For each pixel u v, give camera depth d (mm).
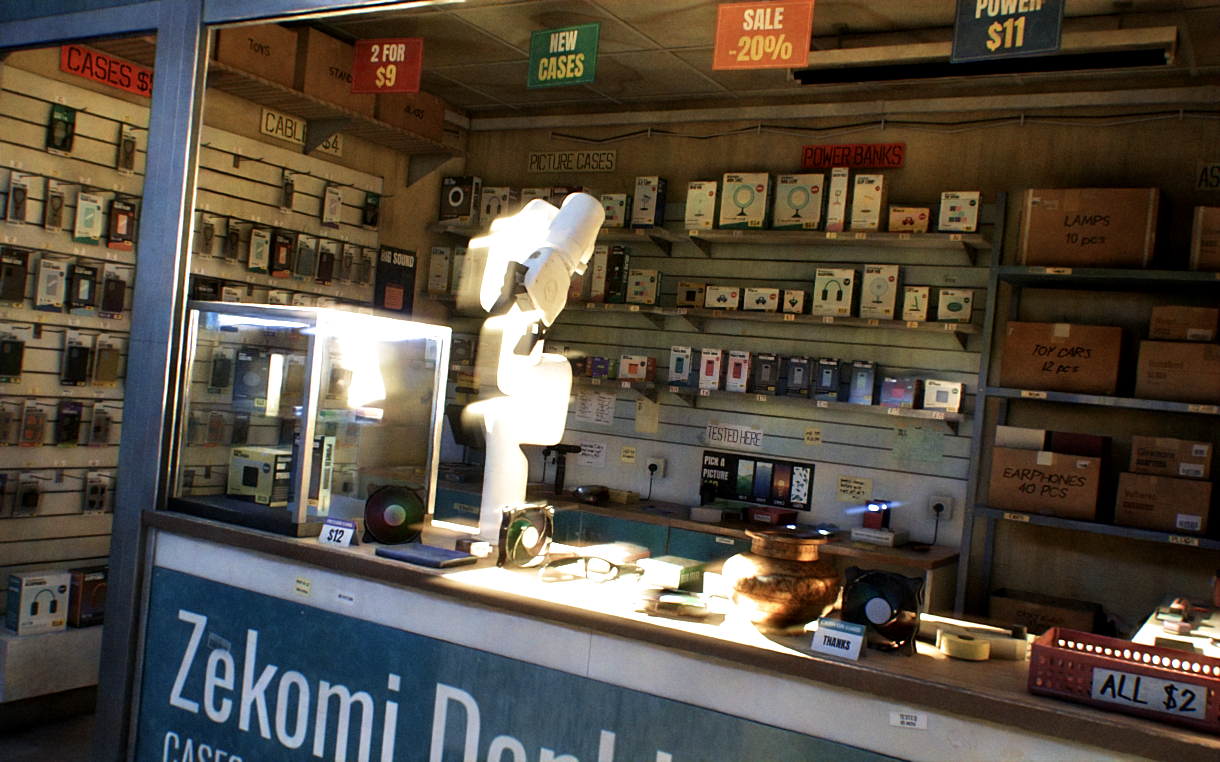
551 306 1849
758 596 1740
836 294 4453
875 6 3676
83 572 3767
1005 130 4383
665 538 4454
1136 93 4121
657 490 5096
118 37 2551
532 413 2442
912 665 1662
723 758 1734
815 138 4783
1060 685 1603
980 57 3082
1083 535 4187
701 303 4797
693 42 4245
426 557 2161
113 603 2474
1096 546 4163
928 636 1851
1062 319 4252
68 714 3774
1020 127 4355
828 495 4683
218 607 2325
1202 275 3644
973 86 4452
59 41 2663
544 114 5506
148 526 2443
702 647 1743
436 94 5458
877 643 1758
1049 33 2965
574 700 1875
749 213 4654
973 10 3102
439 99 5094
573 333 5351
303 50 4420
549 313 1847
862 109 4651
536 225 1957
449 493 5016
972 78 4345
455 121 5604
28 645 3596
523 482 2453
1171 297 4065
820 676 1645
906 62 3764
